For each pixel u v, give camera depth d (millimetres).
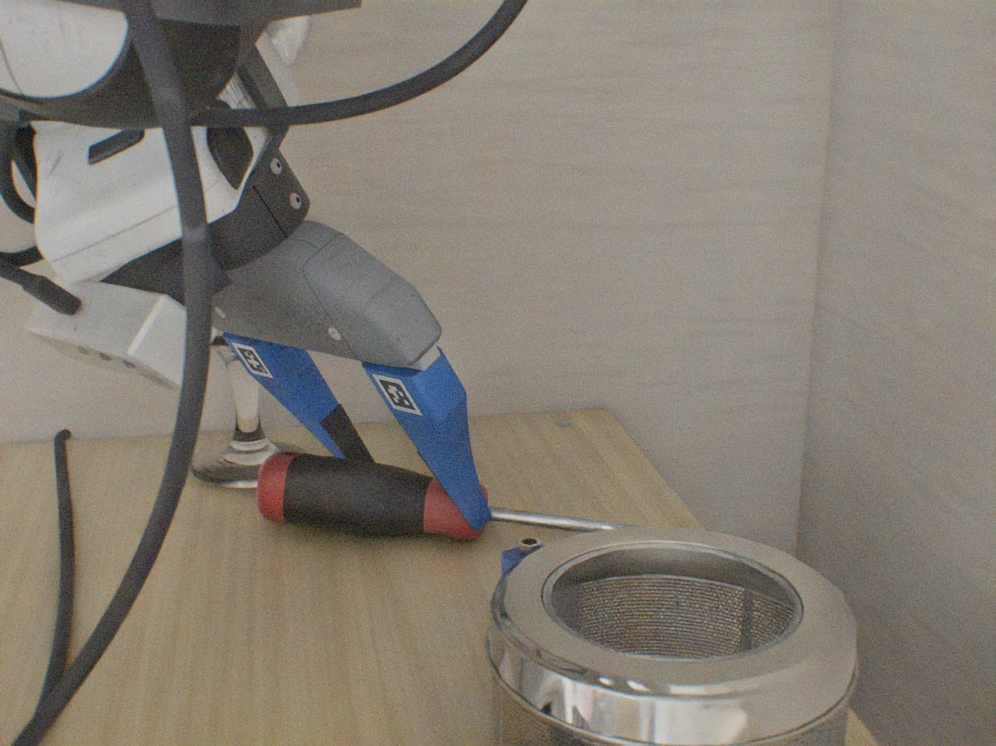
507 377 719
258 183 468
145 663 462
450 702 438
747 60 690
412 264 690
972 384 576
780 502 774
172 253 469
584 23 669
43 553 549
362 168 671
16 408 675
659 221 708
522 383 722
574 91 679
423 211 683
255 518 584
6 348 665
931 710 629
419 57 659
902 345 639
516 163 684
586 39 672
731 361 741
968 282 575
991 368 560
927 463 620
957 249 583
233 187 409
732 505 768
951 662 608
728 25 683
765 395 751
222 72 320
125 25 296
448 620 493
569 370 724
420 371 472
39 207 414
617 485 621
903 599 652
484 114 674
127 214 397
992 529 567
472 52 351
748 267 725
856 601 706
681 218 710
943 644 614
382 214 680
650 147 695
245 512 591
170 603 506
